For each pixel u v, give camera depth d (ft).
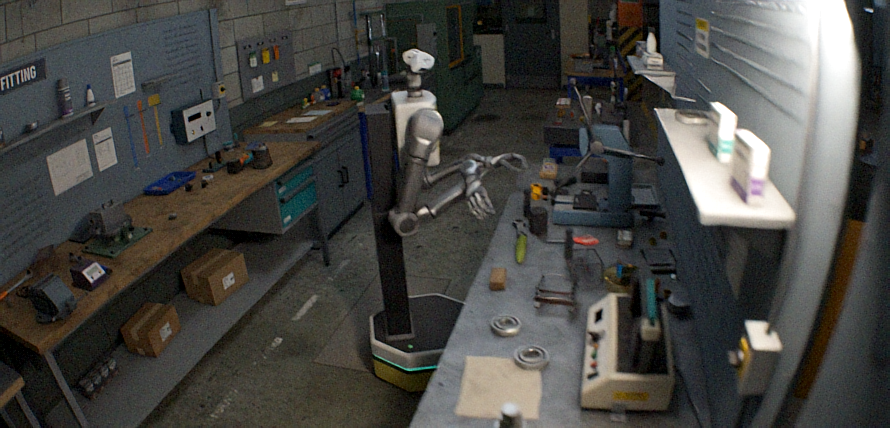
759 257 3.025
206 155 11.211
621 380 3.800
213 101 11.268
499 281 5.815
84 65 7.432
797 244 2.353
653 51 7.308
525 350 4.721
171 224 7.760
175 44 9.760
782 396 2.258
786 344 2.347
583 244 6.664
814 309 2.031
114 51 8.108
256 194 10.257
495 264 6.371
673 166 7.024
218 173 10.012
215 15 10.891
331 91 17.009
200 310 9.793
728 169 3.076
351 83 17.449
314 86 15.906
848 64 1.654
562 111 13.012
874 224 1.479
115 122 8.411
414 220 7.096
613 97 11.754
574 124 12.144
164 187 9.470
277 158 10.600
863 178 5.691
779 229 2.547
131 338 8.254
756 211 2.475
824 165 2.011
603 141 6.838
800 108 2.308
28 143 6.410
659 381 3.718
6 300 5.309
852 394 1.464
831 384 1.688
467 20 24.659
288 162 10.321
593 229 7.055
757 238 2.607
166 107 9.770
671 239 6.613
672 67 6.984
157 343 8.382
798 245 2.337
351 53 18.183
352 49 18.230
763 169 2.442
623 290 5.457
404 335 8.384
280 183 10.141
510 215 7.644
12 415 5.783
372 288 11.519
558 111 13.405
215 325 9.307
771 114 2.819
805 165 2.134
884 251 1.380
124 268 6.420
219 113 11.531
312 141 11.598
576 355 4.688
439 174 8.442
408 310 8.228
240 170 9.968
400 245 7.791
